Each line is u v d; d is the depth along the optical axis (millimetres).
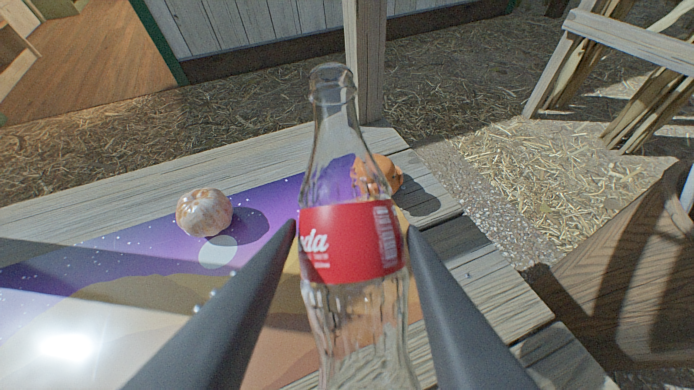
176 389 53
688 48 846
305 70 1984
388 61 2017
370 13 356
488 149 1346
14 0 2702
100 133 1587
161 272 324
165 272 323
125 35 2618
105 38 2590
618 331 567
